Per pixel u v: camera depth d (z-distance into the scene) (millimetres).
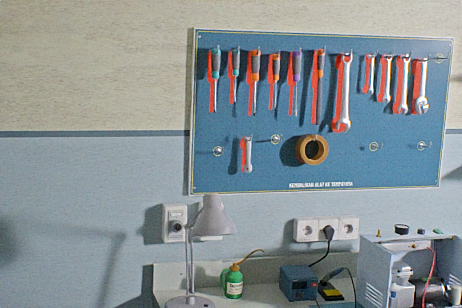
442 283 2474
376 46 2610
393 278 2401
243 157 2553
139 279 2555
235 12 2453
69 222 2441
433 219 2854
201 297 2472
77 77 2349
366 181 2714
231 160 2543
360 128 2661
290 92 2553
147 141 2459
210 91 2469
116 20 2346
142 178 2481
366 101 2645
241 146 2543
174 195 2527
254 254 2663
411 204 2810
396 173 2744
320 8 2536
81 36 2325
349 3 2563
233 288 2510
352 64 2598
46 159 2375
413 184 2775
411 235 2481
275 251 2685
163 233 2504
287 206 2660
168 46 2412
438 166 2790
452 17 2691
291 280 2495
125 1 2342
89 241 2475
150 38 2390
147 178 2487
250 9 2465
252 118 2533
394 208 2792
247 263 2632
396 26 2634
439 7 2667
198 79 2448
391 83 2658
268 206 2639
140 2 2356
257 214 2633
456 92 2763
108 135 2417
